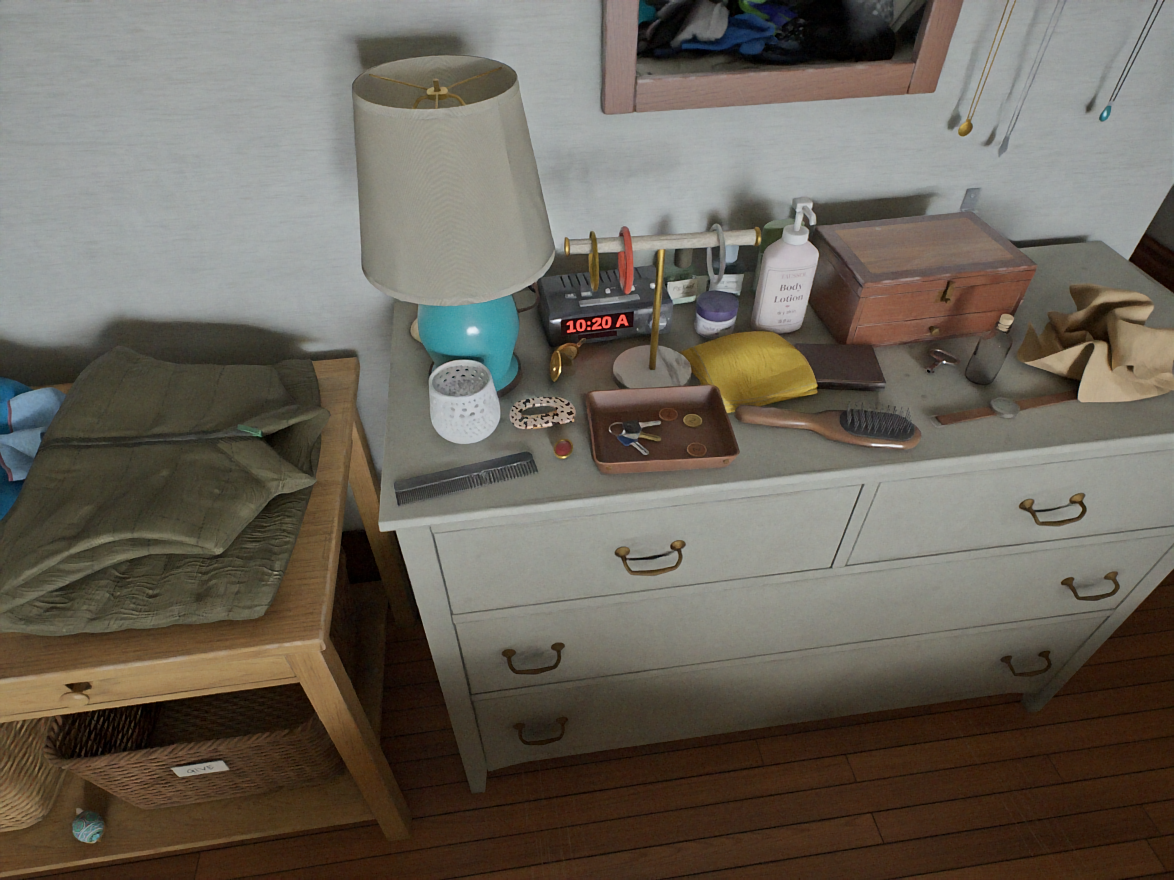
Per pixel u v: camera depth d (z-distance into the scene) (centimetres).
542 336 110.9
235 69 95.1
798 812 142.0
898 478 94.1
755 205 118.8
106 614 83.6
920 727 153.9
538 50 98.4
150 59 93.0
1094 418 95.9
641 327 108.7
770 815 141.6
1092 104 115.0
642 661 118.2
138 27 90.5
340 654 132.4
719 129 109.3
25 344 118.1
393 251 80.0
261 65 95.2
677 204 116.8
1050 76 110.9
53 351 119.6
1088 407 97.5
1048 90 112.4
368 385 133.1
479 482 88.5
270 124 100.2
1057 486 100.4
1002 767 147.8
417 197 75.4
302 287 117.8
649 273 112.0
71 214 104.9
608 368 105.0
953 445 92.6
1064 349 97.6
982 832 139.1
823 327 111.7
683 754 150.3
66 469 90.7
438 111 70.6
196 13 90.3
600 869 135.2
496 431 95.6
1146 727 153.5
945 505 99.9
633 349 105.9
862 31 101.3
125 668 83.1
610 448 92.4
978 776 146.5
